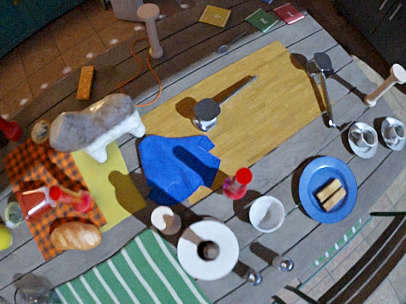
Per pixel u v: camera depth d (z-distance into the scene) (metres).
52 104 0.795
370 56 1.776
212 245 0.406
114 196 0.715
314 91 0.820
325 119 0.794
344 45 1.790
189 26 0.894
